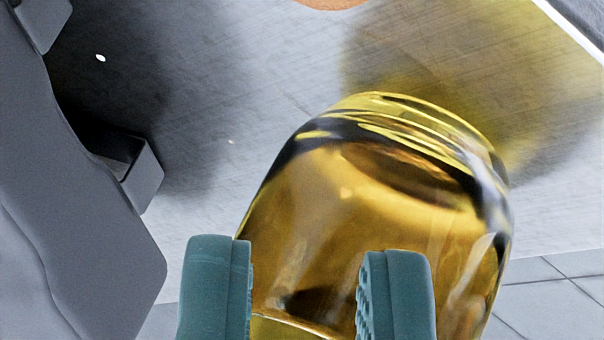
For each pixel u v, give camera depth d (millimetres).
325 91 426
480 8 353
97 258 505
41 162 455
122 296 529
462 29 365
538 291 2573
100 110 513
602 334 2615
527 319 2706
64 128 465
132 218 524
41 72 444
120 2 434
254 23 409
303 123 451
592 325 2600
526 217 440
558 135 390
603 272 2394
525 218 441
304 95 434
